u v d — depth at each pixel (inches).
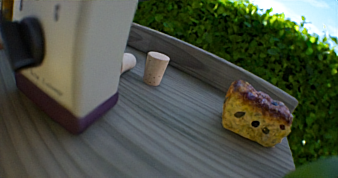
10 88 3.17
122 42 3.40
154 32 10.13
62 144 2.75
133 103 5.17
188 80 8.86
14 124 2.41
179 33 41.41
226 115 5.31
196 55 9.24
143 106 5.23
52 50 2.28
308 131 29.18
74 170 2.38
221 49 40.39
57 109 2.80
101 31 2.48
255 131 5.09
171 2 43.99
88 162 2.69
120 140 3.59
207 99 7.44
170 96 6.49
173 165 3.45
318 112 29.21
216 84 9.14
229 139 5.09
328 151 28.12
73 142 2.94
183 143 4.26
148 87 6.54
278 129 4.81
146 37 10.51
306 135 29.59
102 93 3.44
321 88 27.18
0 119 2.24
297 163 32.88
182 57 9.70
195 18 43.10
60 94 2.64
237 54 37.15
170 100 6.20
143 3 45.39
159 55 6.62
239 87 5.10
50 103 2.81
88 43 2.28
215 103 7.34
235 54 36.21
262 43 36.70
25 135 2.38
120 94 5.37
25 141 2.27
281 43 30.97
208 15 38.59
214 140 4.80
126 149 3.41
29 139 2.37
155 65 6.29
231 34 38.40
